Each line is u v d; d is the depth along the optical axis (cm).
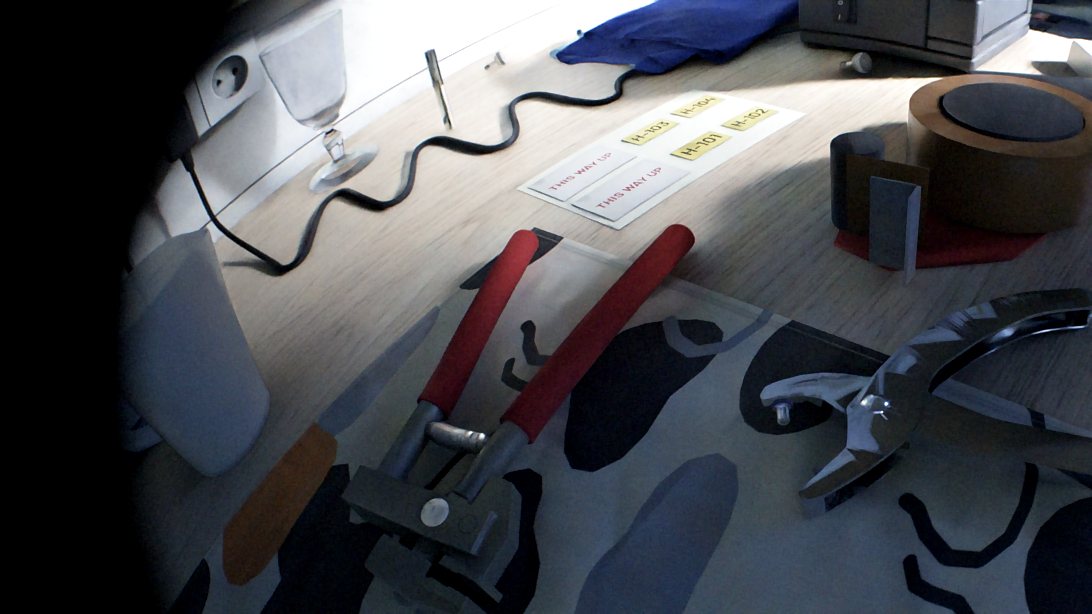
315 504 22.2
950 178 33.3
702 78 49.1
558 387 25.6
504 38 60.2
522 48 58.9
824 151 40.6
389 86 50.0
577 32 57.2
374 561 19.3
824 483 23.0
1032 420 26.8
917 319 30.6
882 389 25.8
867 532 23.3
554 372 25.6
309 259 34.4
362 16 42.3
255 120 37.0
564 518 23.1
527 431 24.1
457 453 24.7
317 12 37.2
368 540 21.5
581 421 26.1
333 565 20.5
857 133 31.8
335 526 21.7
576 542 22.5
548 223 35.6
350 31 42.0
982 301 31.5
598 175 38.8
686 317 30.2
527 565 21.7
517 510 22.2
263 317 30.5
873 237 31.3
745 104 45.3
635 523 23.2
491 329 28.6
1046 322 30.3
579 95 48.1
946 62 49.3
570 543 22.4
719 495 24.1
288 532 21.1
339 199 39.6
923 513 23.9
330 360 28.1
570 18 65.4
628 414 26.4
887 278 32.4
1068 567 22.5
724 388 27.5
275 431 24.7
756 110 44.4
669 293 31.3
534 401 24.7
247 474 22.8
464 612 18.7
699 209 36.2
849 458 23.7
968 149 31.4
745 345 29.1
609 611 20.8
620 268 32.6
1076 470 23.8
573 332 27.2
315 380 27.1
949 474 25.0
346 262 33.9
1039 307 29.1
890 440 24.3
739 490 24.3
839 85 47.7
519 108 47.3
